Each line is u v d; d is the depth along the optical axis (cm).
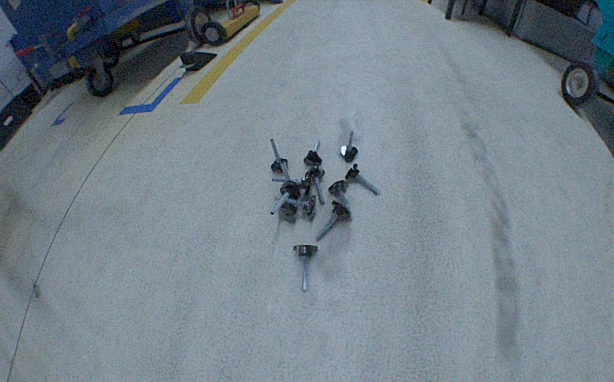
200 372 23.7
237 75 67.9
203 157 47.0
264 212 38.0
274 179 36.6
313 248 31.6
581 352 15.4
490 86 57.3
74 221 39.9
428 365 22.3
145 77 82.3
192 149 49.0
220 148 48.1
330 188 37.5
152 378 22.4
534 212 32.3
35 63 96.8
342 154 42.8
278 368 24.2
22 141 83.4
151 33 148.0
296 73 64.4
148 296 30.2
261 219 37.3
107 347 24.3
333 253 33.1
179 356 24.9
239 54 79.0
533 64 71.8
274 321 27.9
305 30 89.0
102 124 64.4
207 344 26.1
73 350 22.6
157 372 23.1
